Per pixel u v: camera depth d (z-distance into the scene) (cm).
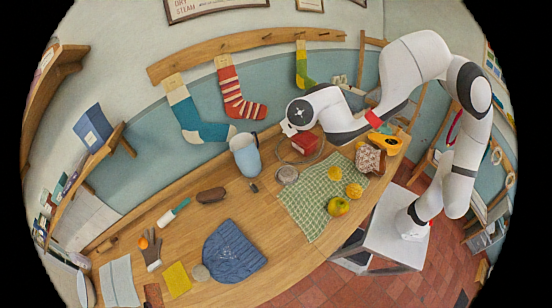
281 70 64.3
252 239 47.6
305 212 51.7
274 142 81.1
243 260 39.7
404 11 43.2
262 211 54.8
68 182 14.0
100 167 34.3
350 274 87.9
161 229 52.2
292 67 66.4
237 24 39.8
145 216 57.4
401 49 13.6
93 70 16.1
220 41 40.3
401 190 53.6
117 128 30.1
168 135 51.7
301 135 69.7
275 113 79.3
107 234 44.5
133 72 29.1
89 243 33.5
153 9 18.7
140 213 57.5
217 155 71.9
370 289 71.2
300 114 33.2
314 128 84.8
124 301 20.1
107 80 22.9
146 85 35.2
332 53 73.3
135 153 44.0
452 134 66.0
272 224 50.6
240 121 69.7
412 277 58.7
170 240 48.5
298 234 46.5
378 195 49.4
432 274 45.6
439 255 54.4
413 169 136.7
